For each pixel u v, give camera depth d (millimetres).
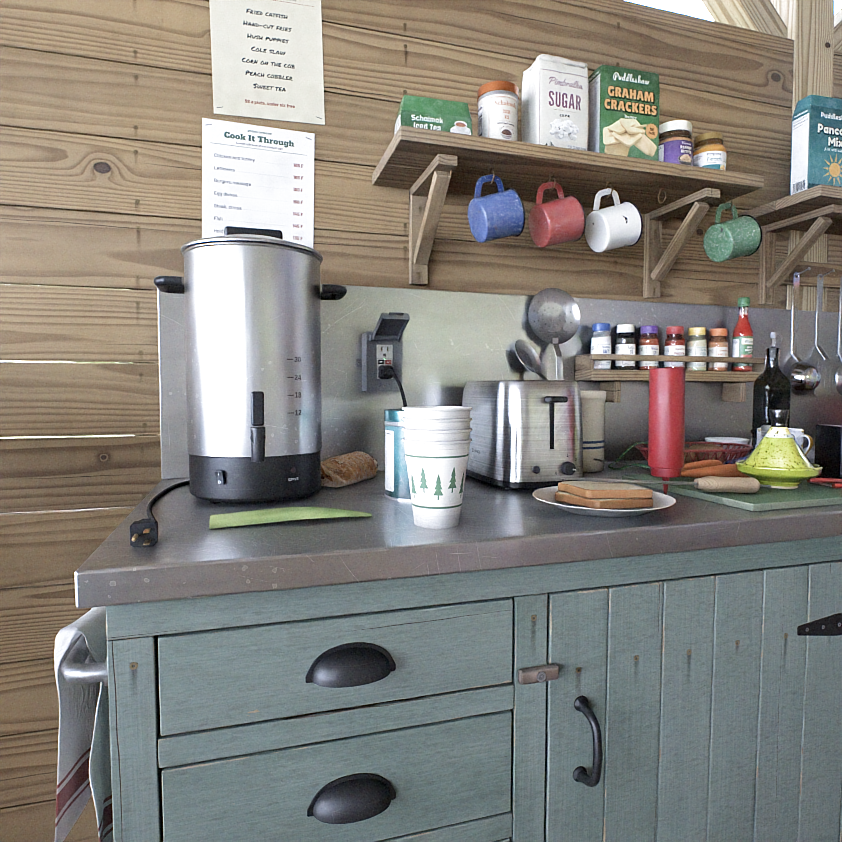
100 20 1075
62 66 1061
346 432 1228
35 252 1064
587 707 745
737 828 851
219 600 623
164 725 613
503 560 685
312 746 661
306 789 661
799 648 867
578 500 818
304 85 1184
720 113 1484
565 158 1100
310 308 904
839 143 1349
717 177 1202
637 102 1196
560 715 753
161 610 607
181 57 1117
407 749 694
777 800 871
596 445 1224
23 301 1063
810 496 886
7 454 1068
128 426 1125
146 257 1118
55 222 1071
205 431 859
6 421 1065
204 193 1141
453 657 705
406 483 904
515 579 724
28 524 1084
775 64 1526
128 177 1102
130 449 1128
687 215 1298
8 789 1096
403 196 1257
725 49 1478
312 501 907
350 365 1223
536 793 749
